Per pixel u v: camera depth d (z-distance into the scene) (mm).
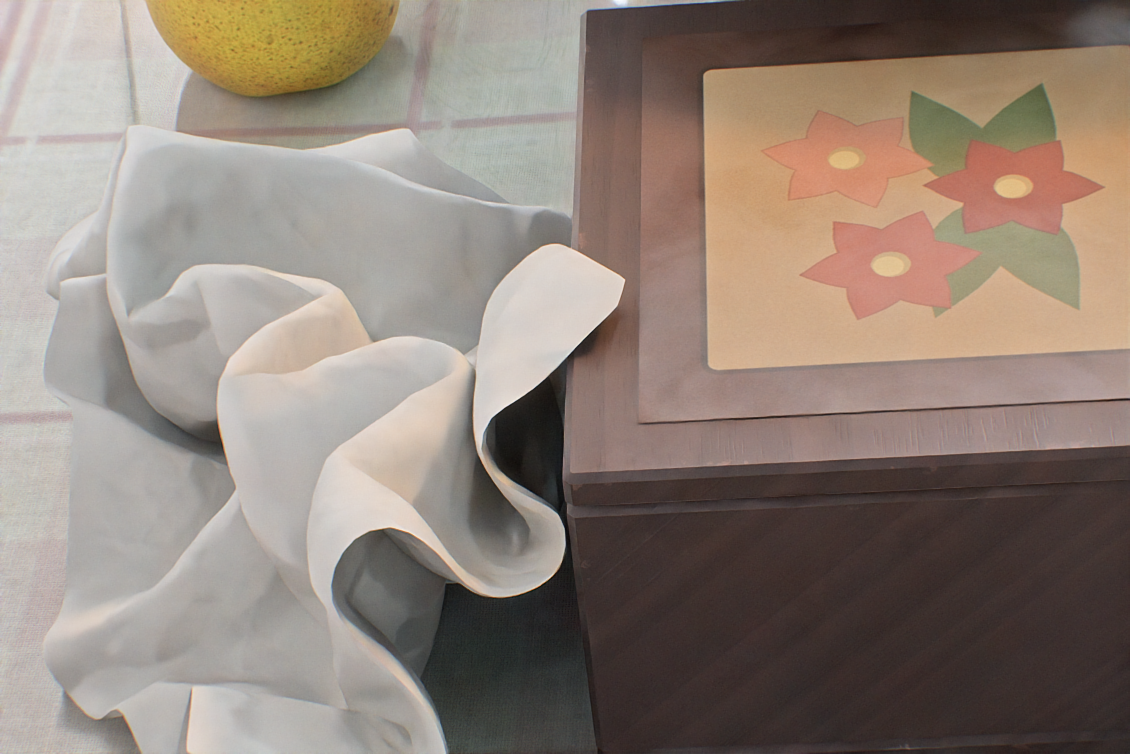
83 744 672
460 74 858
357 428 639
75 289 720
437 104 847
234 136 844
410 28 878
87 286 722
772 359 605
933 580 600
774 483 583
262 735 592
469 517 637
